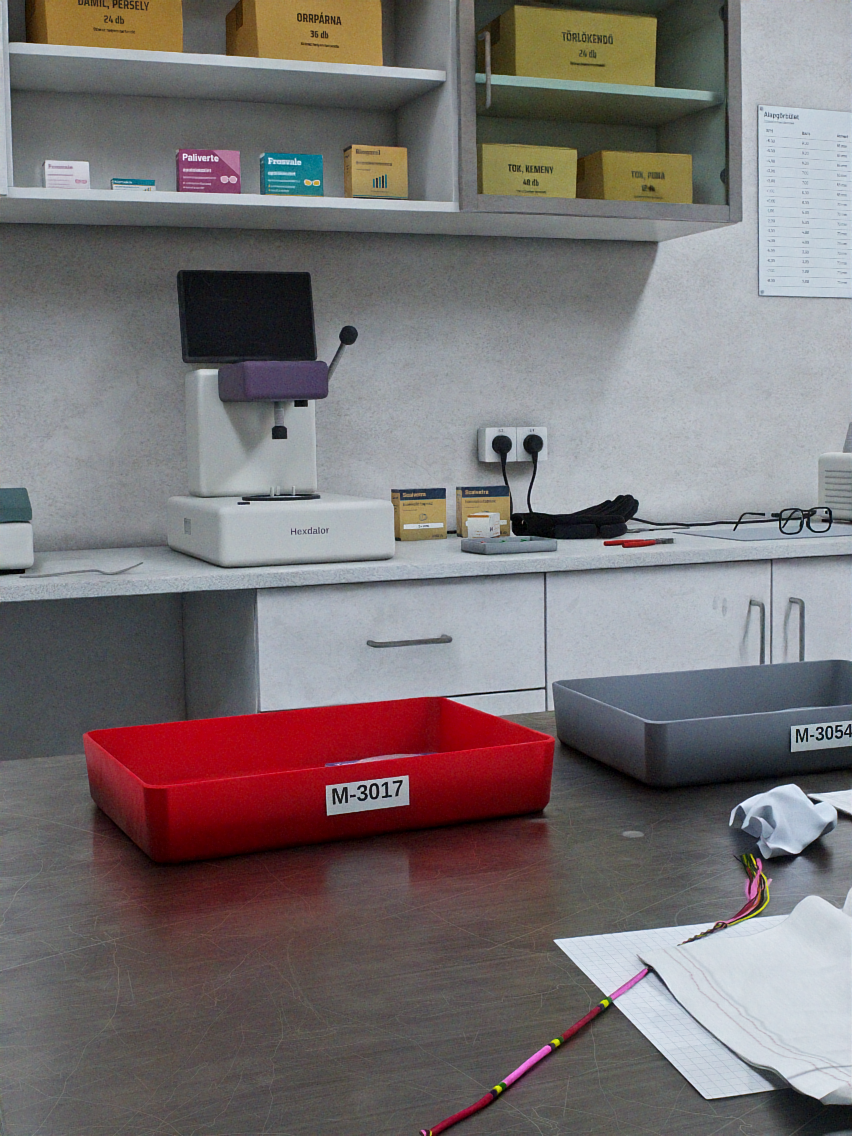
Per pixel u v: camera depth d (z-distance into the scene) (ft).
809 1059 1.688
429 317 10.018
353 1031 1.878
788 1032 1.819
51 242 9.091
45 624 9.151
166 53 8.308
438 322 10.044
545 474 10.426
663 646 8.567
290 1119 1.637
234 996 2.001
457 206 8.941
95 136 9.076
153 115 9.191
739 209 9.574
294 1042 1.846
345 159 9.052
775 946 2.117
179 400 9.460
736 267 10.839
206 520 8.062
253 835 2.658
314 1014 1.935
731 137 9.509
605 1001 1.934
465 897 2.409
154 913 2.353
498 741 3.125
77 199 8.141
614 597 8.425
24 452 9.142
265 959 2.140
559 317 10.363
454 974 2.069
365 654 7.916
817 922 2.129
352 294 9.811
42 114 8.952
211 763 3.174
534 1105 1.661
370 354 9.891
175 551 9.019
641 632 8.507
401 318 9.948
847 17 11.007
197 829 2.611
